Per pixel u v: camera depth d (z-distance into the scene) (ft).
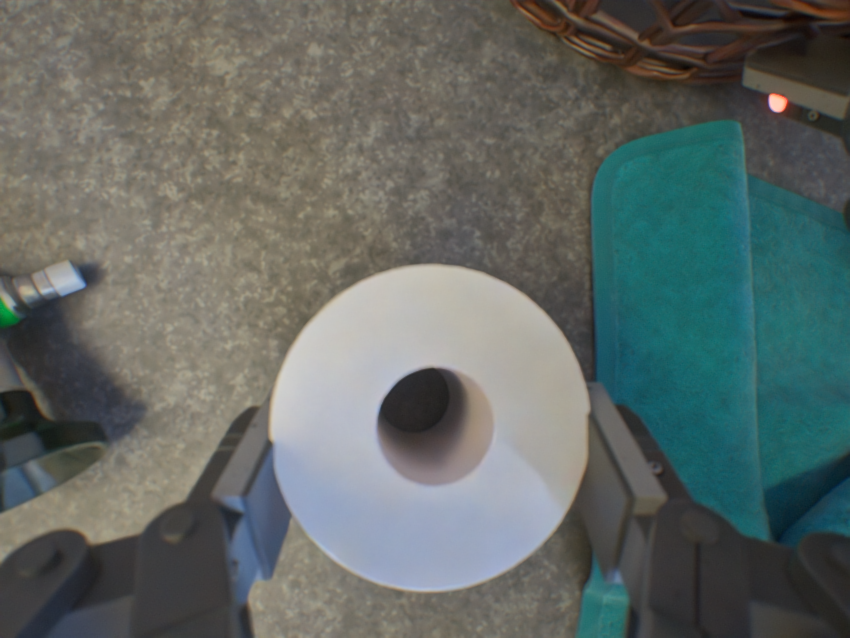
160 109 0.499
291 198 0.505
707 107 0.557
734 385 0.469
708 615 0.183
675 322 0.501
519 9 0.541
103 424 0.472
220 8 0.512
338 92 0.518
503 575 0.498
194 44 0.507
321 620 0.478
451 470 0.327
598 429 0.295
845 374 0.523
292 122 0.511
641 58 0.510
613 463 0.267
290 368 0.295
